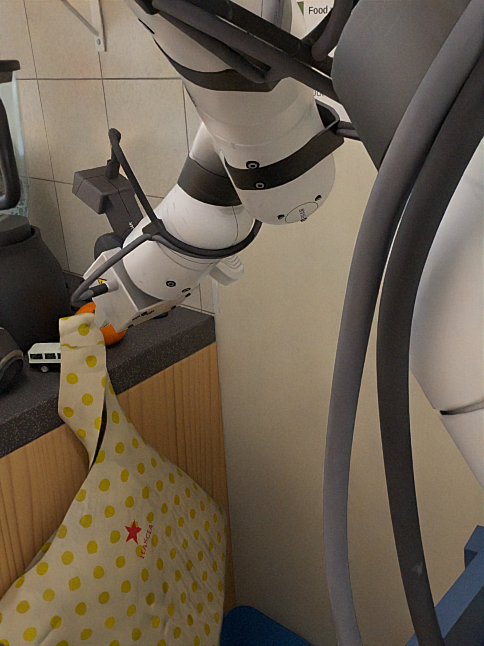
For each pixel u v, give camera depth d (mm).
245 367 886
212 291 876
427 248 101
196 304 906
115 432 721
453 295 107
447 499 742
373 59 120
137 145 872
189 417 894
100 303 601
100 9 827
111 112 883
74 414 700
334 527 150
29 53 953
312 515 902
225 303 868
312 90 365
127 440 733
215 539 873
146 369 807
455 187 95
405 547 145
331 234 719
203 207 492
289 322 805
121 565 718
